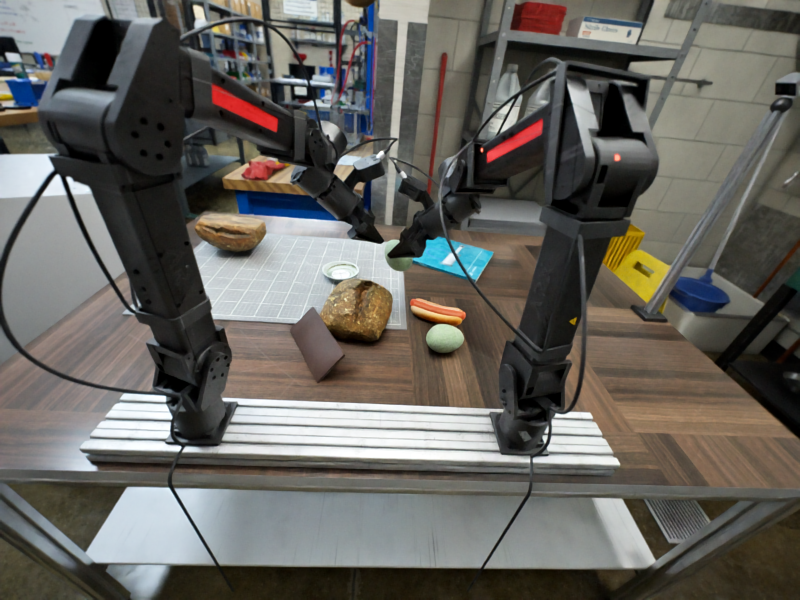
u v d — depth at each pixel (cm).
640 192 32.8
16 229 26.7
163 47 25.8
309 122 47.3
